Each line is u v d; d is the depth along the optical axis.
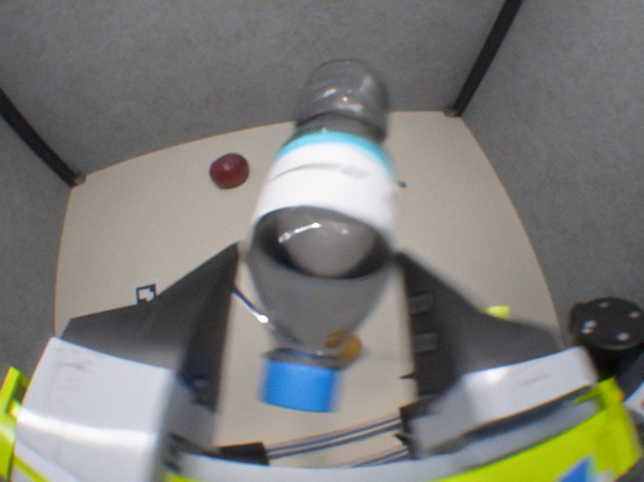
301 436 0.405
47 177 0.458
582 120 0.346
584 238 0.410
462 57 0.548
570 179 0.421
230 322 0.086
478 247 0.569
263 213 0.096
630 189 0.275
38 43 0.217
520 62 0.445
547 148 0.463
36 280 0.393
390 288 0.521
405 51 0.524
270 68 0.508
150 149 0.608
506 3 0.370
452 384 0.054
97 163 0.568
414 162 0.649
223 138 0.646
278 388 0.074
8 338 0.266
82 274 0.482
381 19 0.437
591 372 0.106
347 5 0.398
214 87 0.511
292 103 0.619
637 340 0.080
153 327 0.053
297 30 0.435
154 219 0.547
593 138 0.333
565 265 0.474
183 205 0.565
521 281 0.542
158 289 0.489
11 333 0.279
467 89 0.635
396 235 0.566
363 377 0.454
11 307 0.297
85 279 0.479
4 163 0.296
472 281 0.536
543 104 0.432
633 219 0.279
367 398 0.439
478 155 0.684
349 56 0.520
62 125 0.412
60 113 0.382
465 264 0.550
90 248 0.508
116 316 0.054
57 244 0.490
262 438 0.399
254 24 0.400
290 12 0.393
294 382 0.074
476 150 0.692
